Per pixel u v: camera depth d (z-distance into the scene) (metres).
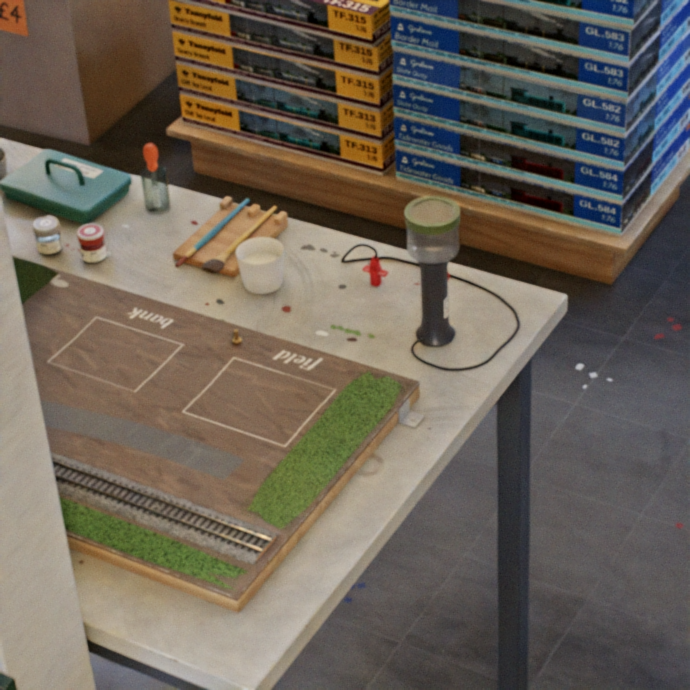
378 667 2.942
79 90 4.175
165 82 4.480
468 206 3.767
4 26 4.166
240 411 2.158
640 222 3.691
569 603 3.033
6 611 1.785
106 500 2.039
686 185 4.006
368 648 2.975
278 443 2.109
